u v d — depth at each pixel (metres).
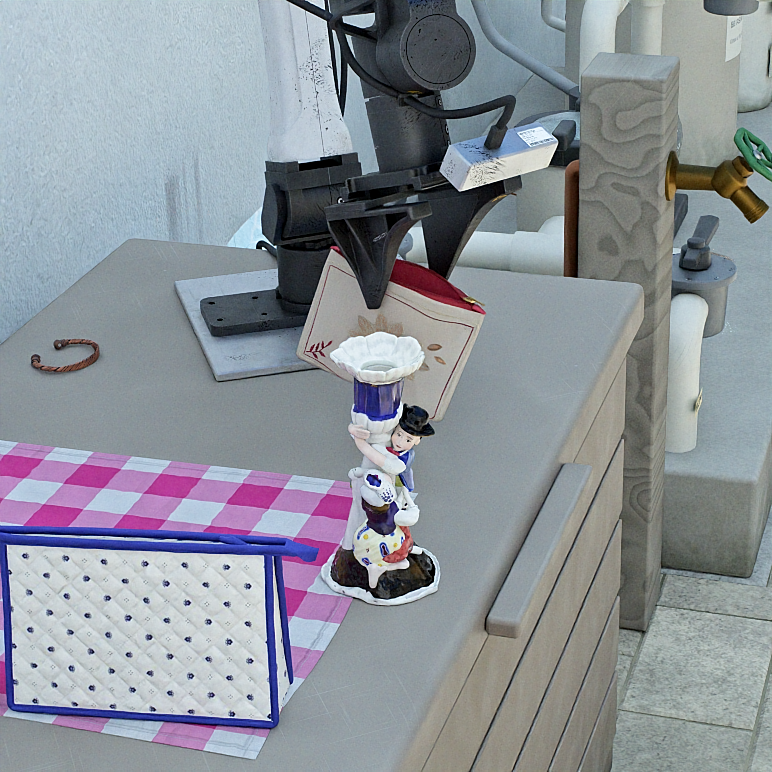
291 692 1.195
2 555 1.153
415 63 1.331
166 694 1.163
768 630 2.245
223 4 2.323
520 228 2.659
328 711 1.177
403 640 1.247
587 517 1.702
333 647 1.242
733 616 2.282
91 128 2.016
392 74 1.357
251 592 1.135
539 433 1.514
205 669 1.154
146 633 1.153
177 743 1.149
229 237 2.420
